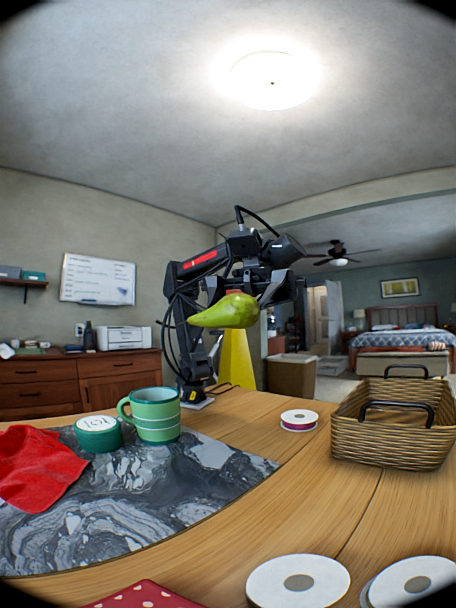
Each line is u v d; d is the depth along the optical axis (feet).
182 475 0.759
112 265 5.901
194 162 4.824
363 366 8.332
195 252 8.320
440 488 0.373
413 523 0.251
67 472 0.615
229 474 0.779
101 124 3.000
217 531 0.400
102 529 0.324
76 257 5.135
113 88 2.083
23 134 2.519
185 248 7.981
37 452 0.678
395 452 0.638
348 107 2.611
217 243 9.127
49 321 4.538
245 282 1.154
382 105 2.309
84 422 0.969
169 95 2.520
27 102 1.690
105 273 5.734
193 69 1.915
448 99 1.437
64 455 0.721
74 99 2.087
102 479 0.638
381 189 5.002
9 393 2.618
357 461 0.745
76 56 1.054
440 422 0.819
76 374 3.661
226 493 0.631
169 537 0.351
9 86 1.070
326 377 9.568
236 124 3.468
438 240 9.082
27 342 3.864
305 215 6.624
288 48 1.371
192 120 3.297
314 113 2.961
